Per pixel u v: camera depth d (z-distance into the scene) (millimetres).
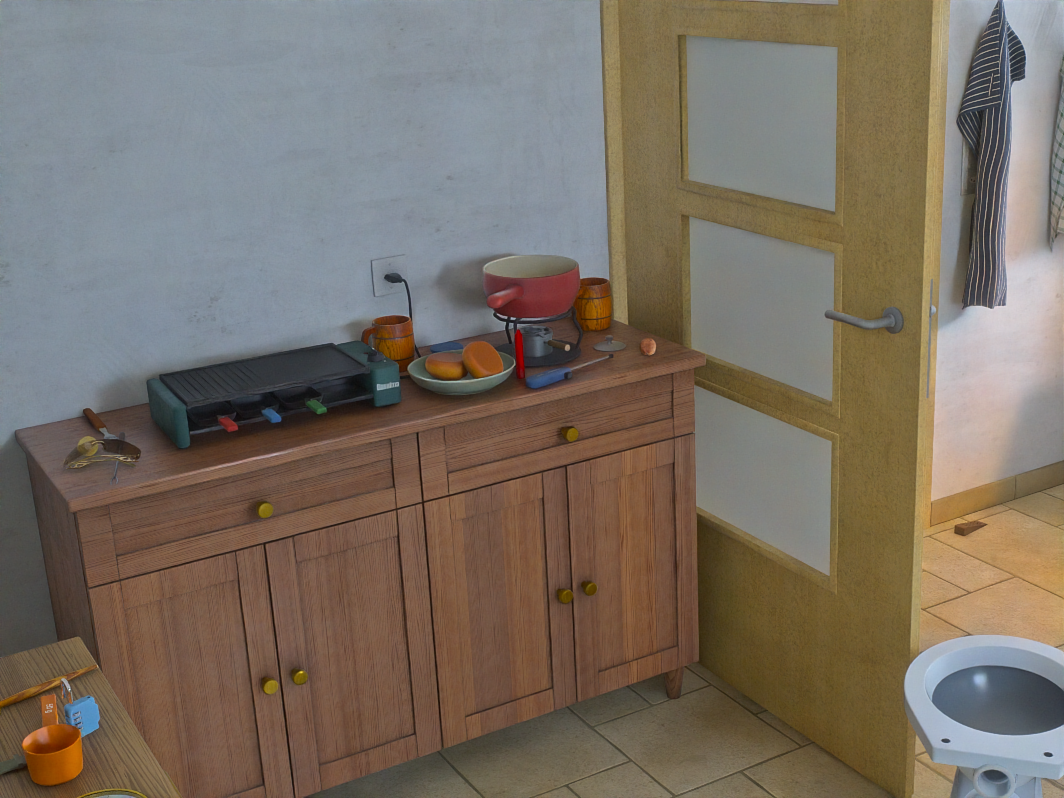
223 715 2914
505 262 3326
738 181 3184
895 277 2786
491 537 3124
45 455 2842
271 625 2908
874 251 2823
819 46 2871
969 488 4489
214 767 2934
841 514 3073
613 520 3275
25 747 1899
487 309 3486
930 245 2710
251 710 2942
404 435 2923
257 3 3030
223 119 3056
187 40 2978
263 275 3187
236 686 2912
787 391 3142
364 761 3100
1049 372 4535
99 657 2747
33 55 2840
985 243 4072
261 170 3125
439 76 3273
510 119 3388
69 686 1974
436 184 3337
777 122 3029
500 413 3047
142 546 2739
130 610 2759
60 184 2927
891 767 3097
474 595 3140
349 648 3019
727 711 3493
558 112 3446
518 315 3192
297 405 2911
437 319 3427
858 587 3072
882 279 2819
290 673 2957
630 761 3315
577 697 3346
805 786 3184
